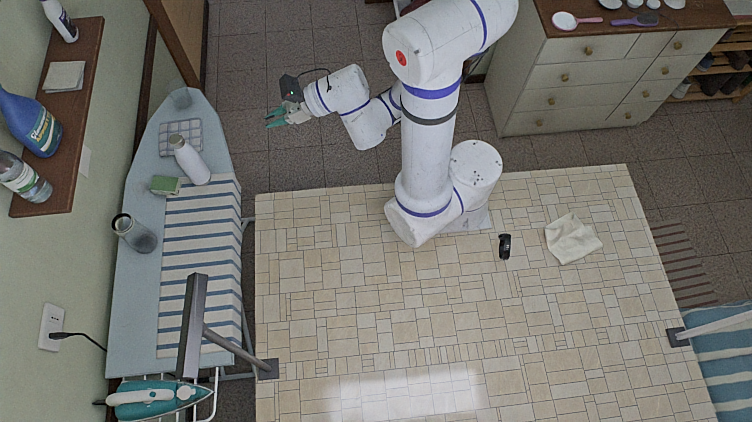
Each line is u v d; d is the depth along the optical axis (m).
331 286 1.476
